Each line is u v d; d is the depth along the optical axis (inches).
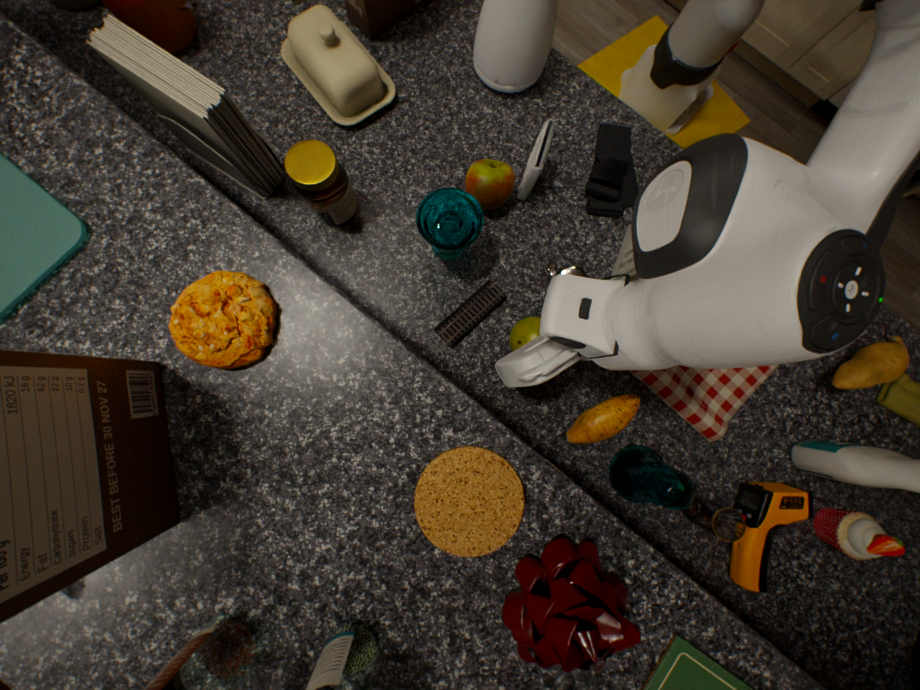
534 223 21.71
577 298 12.34
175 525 11.49
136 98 21.38
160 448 11.53
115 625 11.32
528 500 12.34
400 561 11.93
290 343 12.54
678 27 23.43
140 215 12.78
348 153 21.64
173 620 11.42
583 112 22.67
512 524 12.00
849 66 55.26
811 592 20.09
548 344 14.31
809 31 54.90
